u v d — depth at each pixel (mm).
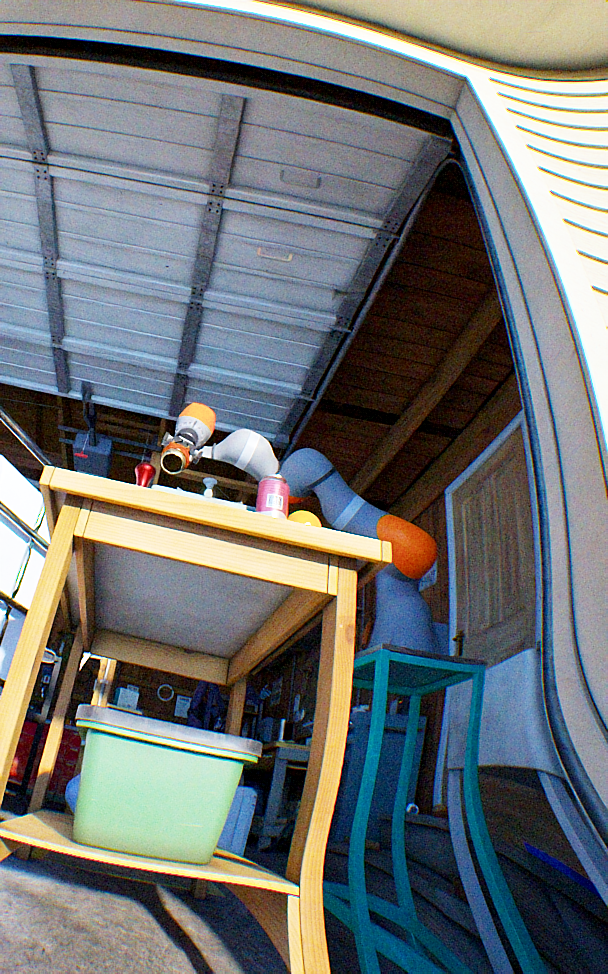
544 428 916
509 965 1557
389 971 1565
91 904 1183
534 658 1526
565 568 752
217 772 985
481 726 1664
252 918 1419
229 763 994
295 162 1989
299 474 1923
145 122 1970
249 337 2828
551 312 957
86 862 1797
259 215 2271
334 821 2784
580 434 805
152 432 6377
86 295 2831
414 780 2850
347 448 4121
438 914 1677
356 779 2873
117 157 2170
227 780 979
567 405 863
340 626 1067
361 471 4238
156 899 1376
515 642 2465
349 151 1868
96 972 896
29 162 2257
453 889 1876
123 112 1946
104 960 934
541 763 1385
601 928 1730
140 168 2185
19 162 2263
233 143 1931
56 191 2379
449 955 1309
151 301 2770
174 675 7648
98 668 7631
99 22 1609
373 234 2191
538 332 1002
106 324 2969
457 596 3249
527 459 2806
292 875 839
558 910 1722
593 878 1309
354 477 4369
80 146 2155
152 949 1028
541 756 1390
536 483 997
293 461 1938
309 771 975
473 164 1386
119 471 6815
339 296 2511
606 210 1178
